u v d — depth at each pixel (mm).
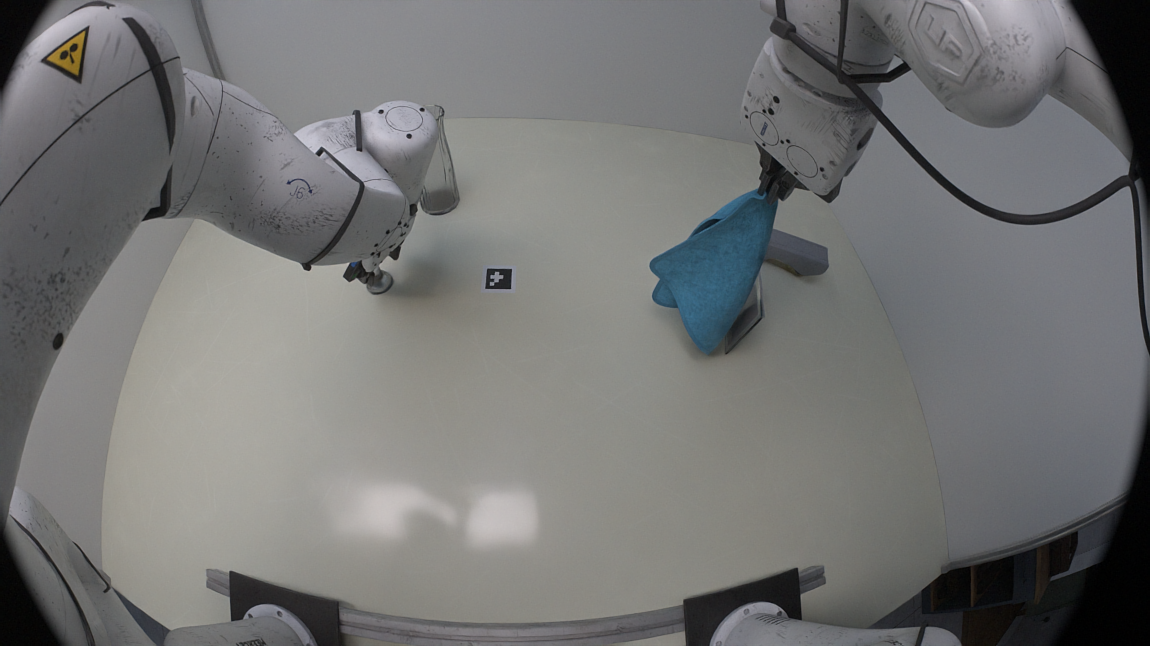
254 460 427
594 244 696
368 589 367
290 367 512
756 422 537
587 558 422
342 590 359
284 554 367
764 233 378
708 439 519
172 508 347
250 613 276
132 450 369
